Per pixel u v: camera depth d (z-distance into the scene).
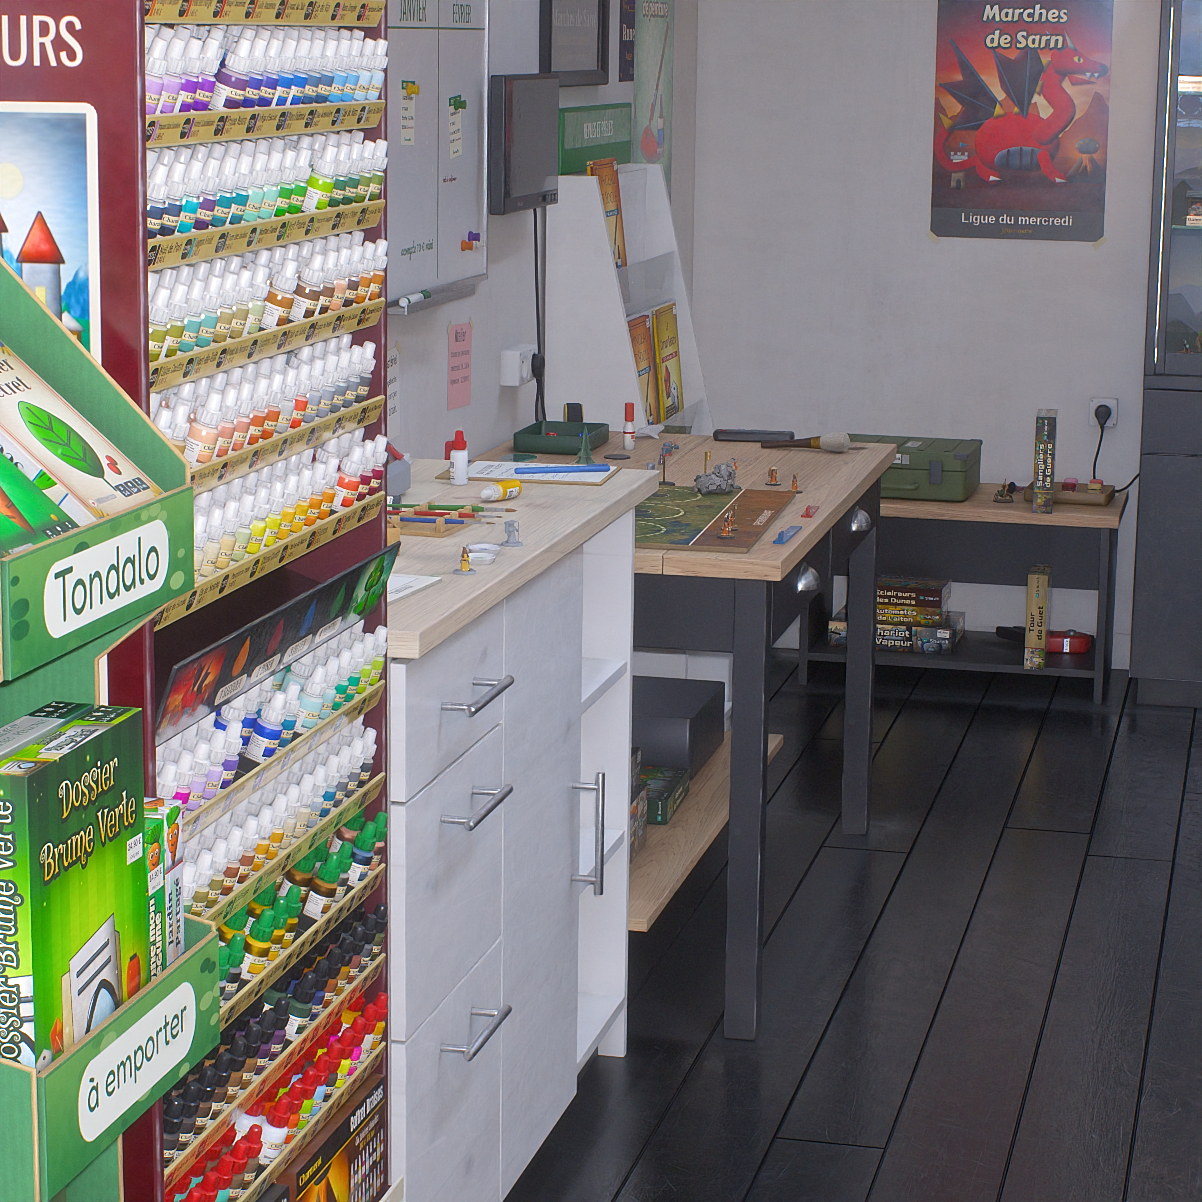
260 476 2.447
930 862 5.377
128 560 1.971
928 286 6.994
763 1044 4.392
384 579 2.714
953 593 7.122
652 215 6.188
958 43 6.866
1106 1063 4.327
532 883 3.623
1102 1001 4.609
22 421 1.989
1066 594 7.057
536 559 3.485
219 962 2.344
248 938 2.451
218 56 2.275
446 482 4.019
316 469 2.512
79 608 1.893
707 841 4.869
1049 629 6.782
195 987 2.104
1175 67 6.347
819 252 7.041
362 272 2.617
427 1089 3.203
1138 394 6.924
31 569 1.815
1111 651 6.991
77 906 1.904
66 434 2.025
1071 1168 3.919
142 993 2.006
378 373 2.696
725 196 7.069
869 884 5.232
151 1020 2.021
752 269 7.087
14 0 2.089
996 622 7.110
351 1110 2.712
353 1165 2.725
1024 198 6.899
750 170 7.042
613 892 4.280
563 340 5.664
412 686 3.055
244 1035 2.434
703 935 4.924
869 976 4.718
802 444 5.352
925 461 6.725
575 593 3.759
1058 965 4.810
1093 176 6.851
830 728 6.412
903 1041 4.412
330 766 2.600
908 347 7.033
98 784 1.928
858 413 7.093
